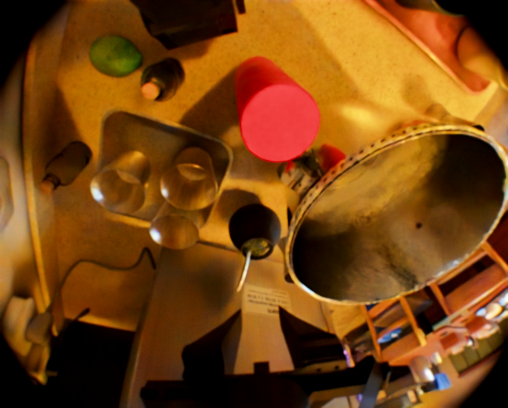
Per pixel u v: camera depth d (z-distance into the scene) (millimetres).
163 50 285
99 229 455
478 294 1083
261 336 386
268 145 175
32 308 354
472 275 1965
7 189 222
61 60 274
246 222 390
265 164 399
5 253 304
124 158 328
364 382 151
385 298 299
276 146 176
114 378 608
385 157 387
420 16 273
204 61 299
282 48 297
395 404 2165
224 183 394
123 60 252
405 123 183
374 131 189
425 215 317
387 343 2970
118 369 630
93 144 351
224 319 381
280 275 509
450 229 283
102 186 331
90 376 582
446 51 300
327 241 356
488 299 1263
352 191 421
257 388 133
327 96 339
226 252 490
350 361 439
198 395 158
